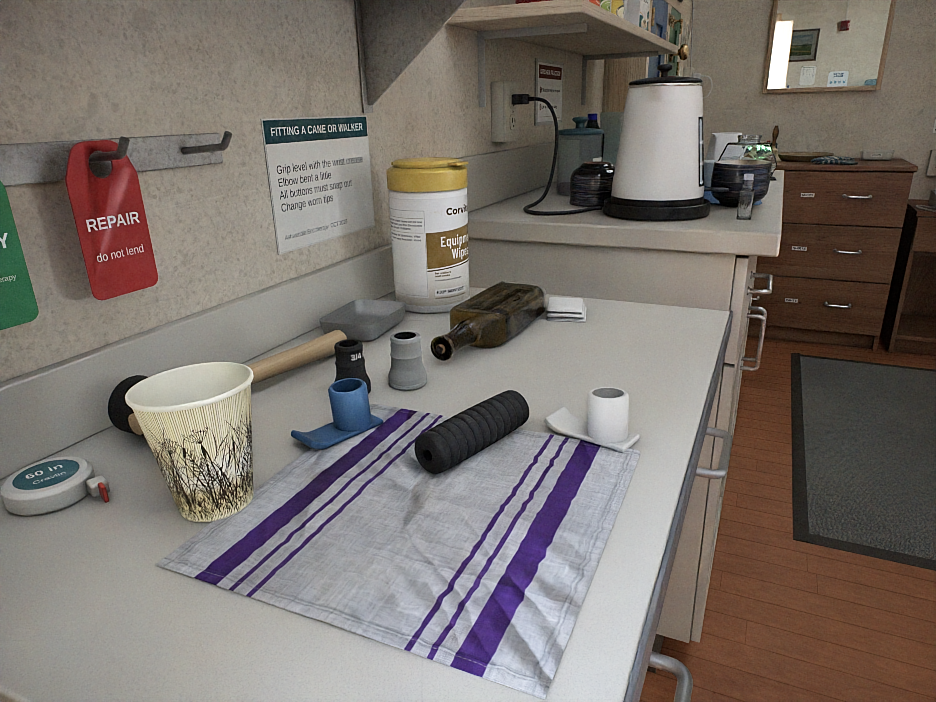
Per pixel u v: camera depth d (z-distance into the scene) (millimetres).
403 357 634
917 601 1484
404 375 639
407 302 891
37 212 518
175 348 639
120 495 478
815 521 1769
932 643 1369
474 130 1231
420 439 484
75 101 535
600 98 2030
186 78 630
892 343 2923
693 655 1354
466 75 1172
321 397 635
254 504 460
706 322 823
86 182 514
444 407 606
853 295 2905
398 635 342
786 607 1476
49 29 509
